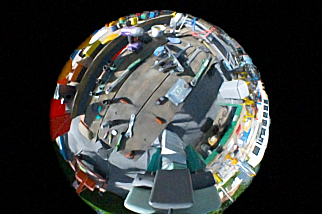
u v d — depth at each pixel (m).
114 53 0.373
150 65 0.428
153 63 0.426
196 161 0.086
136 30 0.150
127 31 0.146
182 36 0.352
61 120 0.228
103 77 0.390
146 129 0.547
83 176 0.865
